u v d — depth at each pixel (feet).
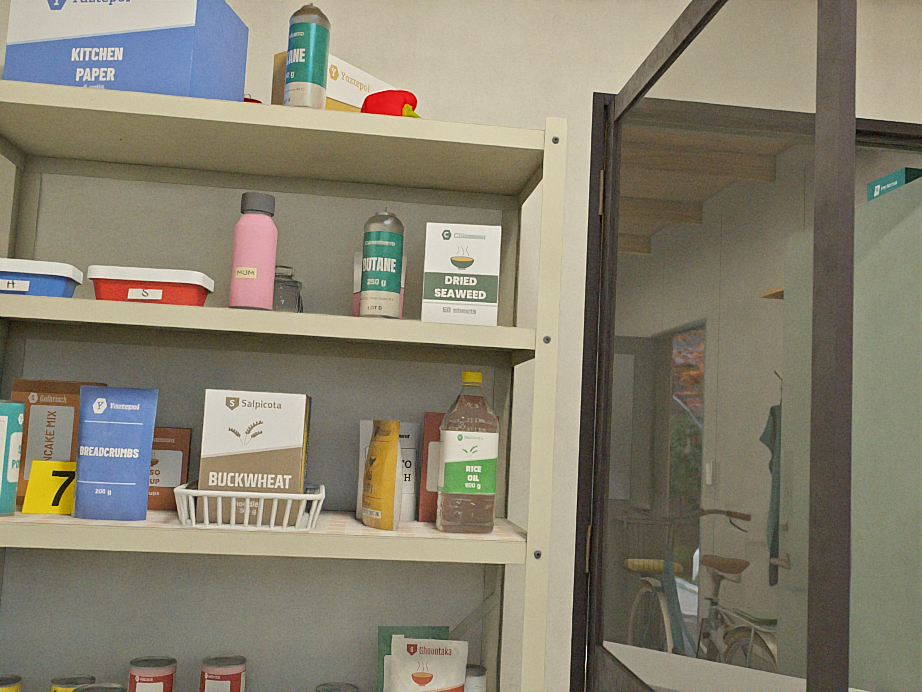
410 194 5.775
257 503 4.458
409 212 5.794
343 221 5.737
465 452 4.615
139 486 4.460
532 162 5.124
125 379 5.491
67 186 5.545
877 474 7.580
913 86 6.311
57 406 4.962
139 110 4.336
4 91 4.266
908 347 7.236
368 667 5.526
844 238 2.974
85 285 5.509
